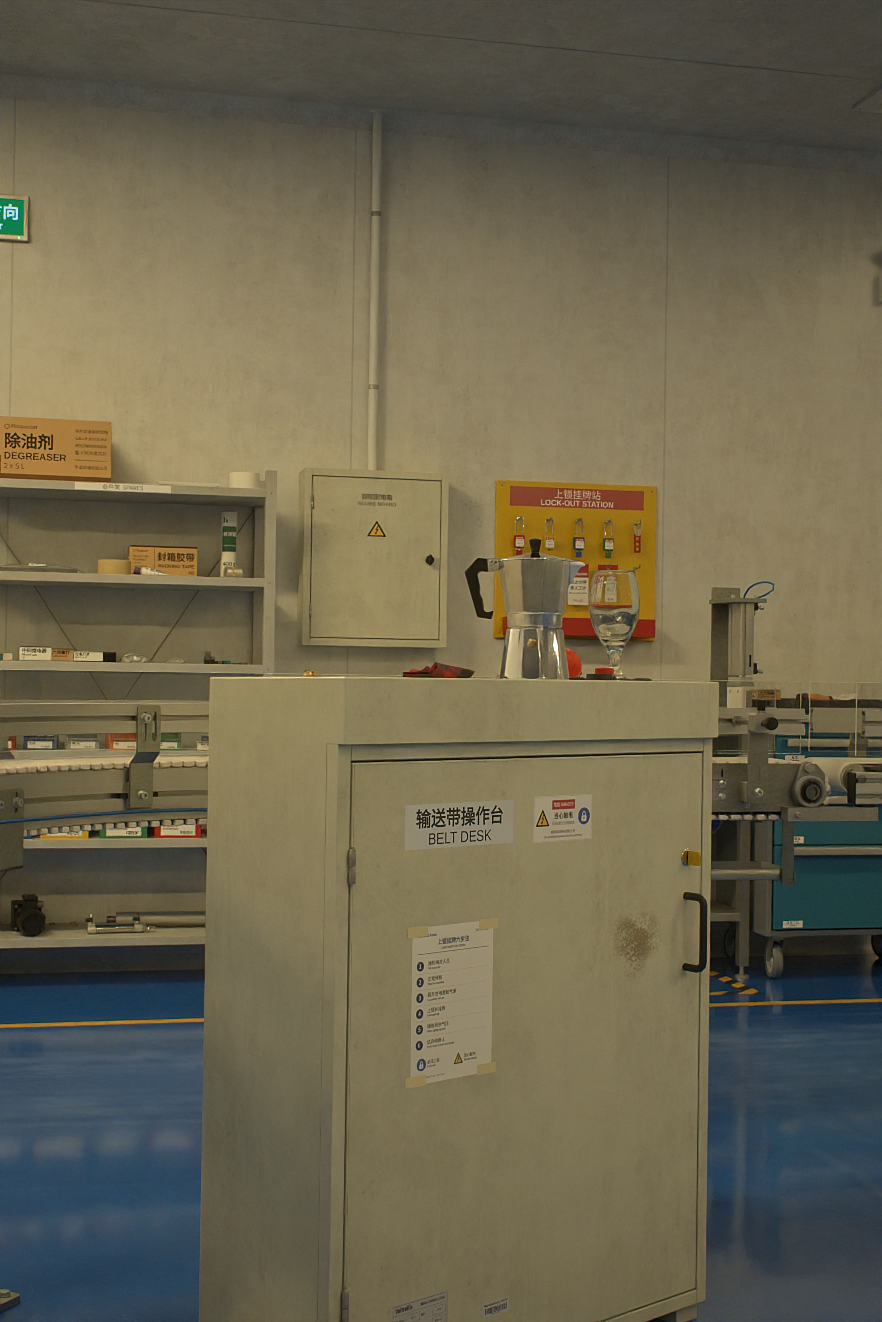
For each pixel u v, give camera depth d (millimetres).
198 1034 4720
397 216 5959
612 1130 2532
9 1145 3593
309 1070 2221
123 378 5745
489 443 6026
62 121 5707
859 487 6341
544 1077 2438
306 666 5875
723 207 6229
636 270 6153
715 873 3396
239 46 5329
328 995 2194
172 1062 4377
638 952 2568
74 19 5131
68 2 5002
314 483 5754
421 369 5974
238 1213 2334
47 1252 2938
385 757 2241
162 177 5779
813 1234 3095
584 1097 2493
